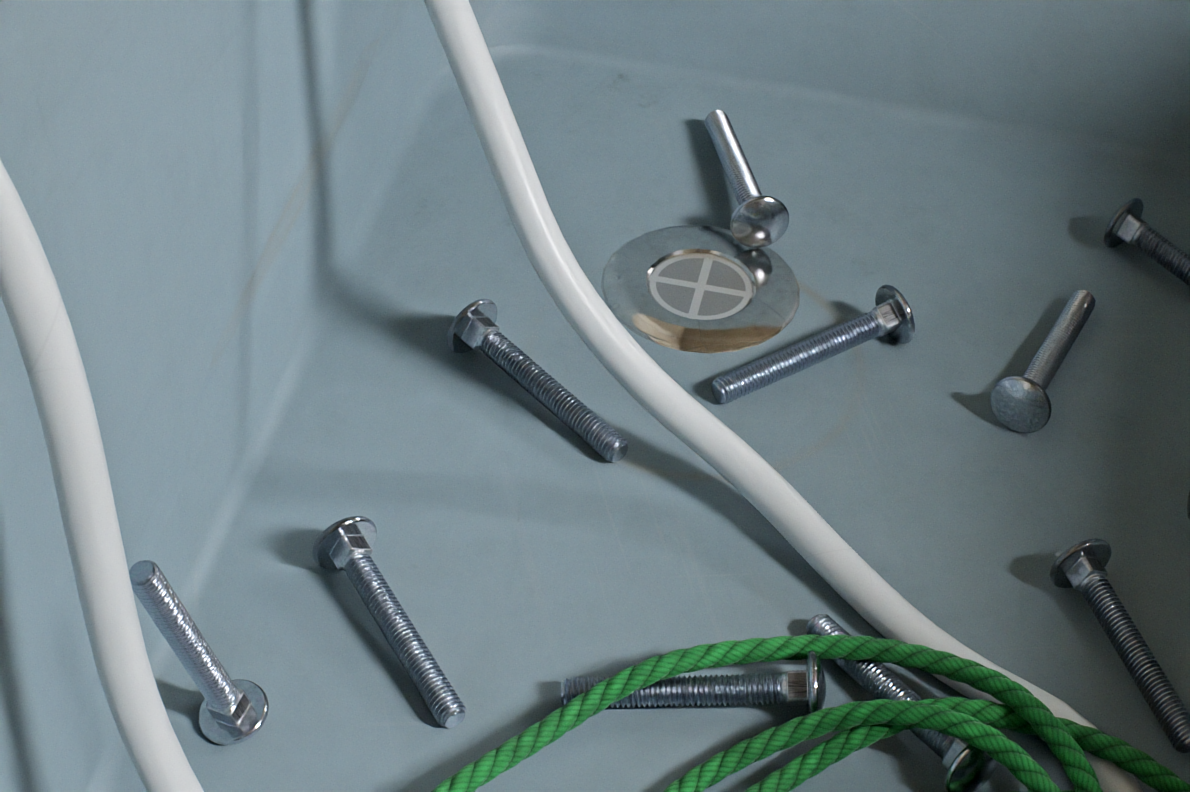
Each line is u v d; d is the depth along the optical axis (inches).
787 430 30.48
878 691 26.75
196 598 27.76
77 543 20.67
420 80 35.56
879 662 26.84
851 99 35.96
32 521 23.12
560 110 35.62
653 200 34.03
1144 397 31.28
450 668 27.18
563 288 28.72
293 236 30.46
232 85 27.40
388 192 33.87
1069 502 29.69
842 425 30.60
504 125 28.36
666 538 28.92
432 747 26.28
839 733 26.08
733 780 26.11
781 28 35.55
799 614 28.06
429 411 30.45
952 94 35.58
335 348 31.30
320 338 31.42
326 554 27.90
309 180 30.84
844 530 29.15
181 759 21.83
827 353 31.16
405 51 34.62
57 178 22.72
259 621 27.58
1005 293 32.81
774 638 26.92
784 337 31.87
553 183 34.23
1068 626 28.07
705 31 35.87
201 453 27.95
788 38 35.63
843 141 35.36
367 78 32.87
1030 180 34.86
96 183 23.72
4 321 21.90
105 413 24.75
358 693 26.82
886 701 25.85
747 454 28.77
